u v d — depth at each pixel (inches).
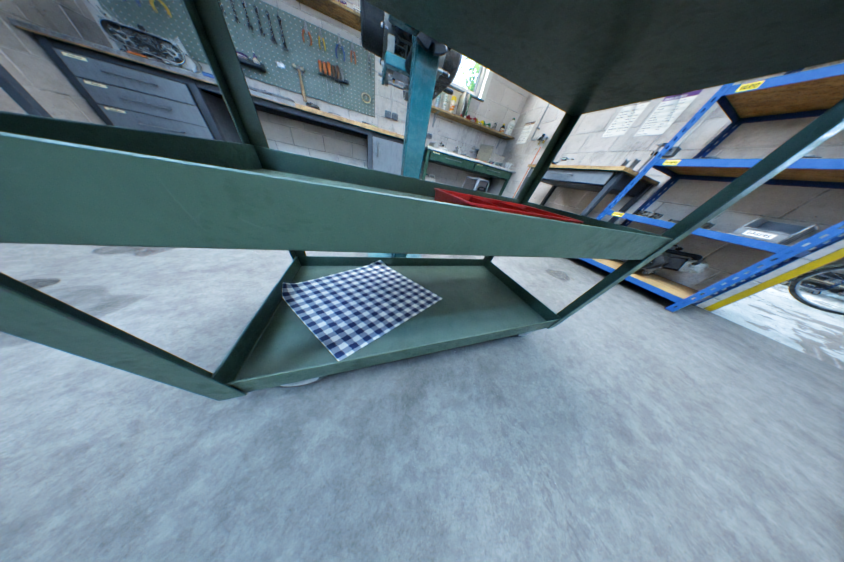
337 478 10.92
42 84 43.25
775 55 8.58
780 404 23.28
